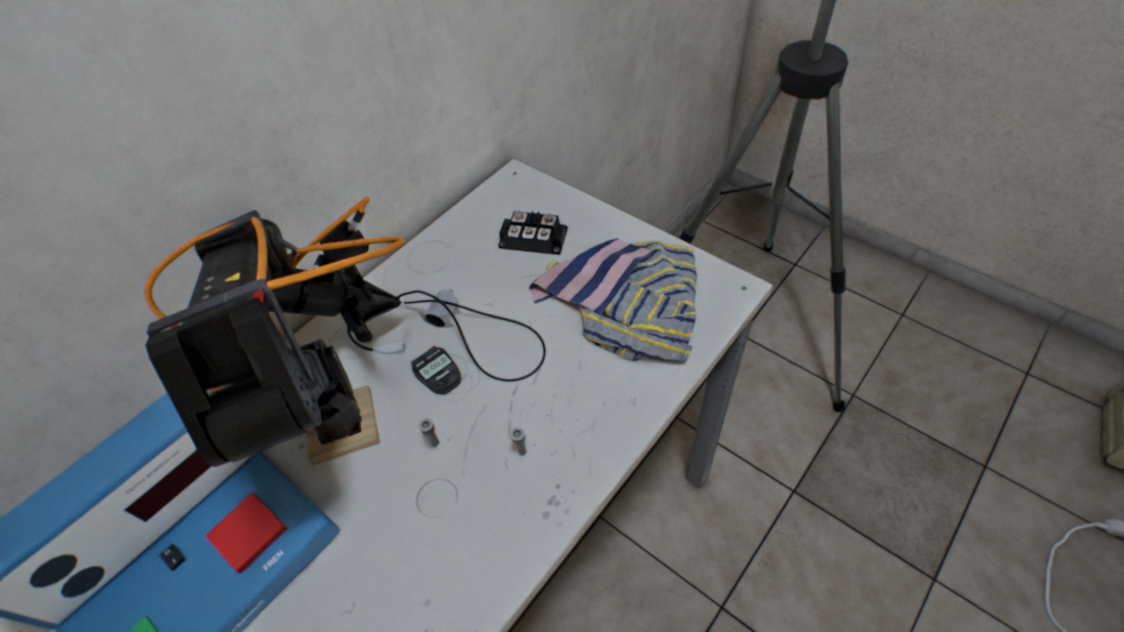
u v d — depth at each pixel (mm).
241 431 493
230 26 687
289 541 721
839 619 1343
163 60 652
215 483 754
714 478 1548
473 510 777
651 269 958
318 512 741
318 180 876
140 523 694
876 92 1647
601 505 778
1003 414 1606
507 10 1003
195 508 752
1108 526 1406
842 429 1607
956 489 1497
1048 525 1436
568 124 1293
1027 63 1393
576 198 1108
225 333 498
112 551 682
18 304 656
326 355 769
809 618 1347
